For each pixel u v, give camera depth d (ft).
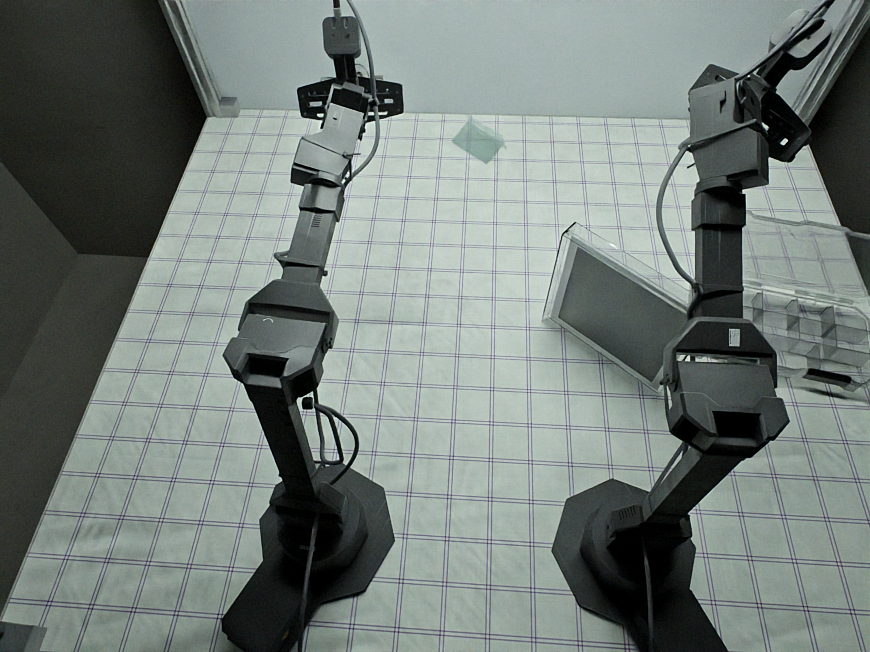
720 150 1.977
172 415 3.449
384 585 2.927
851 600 2.838
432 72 4.526
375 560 2.962
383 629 2.823
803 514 3.059
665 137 4.612
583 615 2.834
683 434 1.915
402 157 4.565
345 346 3.670
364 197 4.348
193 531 3.091
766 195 4.259
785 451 3.241
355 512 2.855
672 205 4.229
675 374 1.910
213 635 2.827
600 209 4.226
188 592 2.932
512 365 3.569
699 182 2.011
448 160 4.534
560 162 4.492
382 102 2.846
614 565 2.697
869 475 3.158
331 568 2.898
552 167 4.466
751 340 1.906
